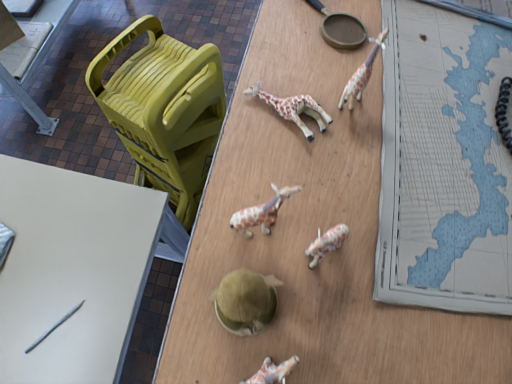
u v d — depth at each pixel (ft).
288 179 1.676
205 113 3.866
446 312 1.433
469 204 1.606
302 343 1.400
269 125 1.787
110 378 1.958
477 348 1.366
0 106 5.823
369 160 1.714
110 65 6.105
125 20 6.550
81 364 1.984
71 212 2.364
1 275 2.184
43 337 2.021
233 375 1.352
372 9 2.126
